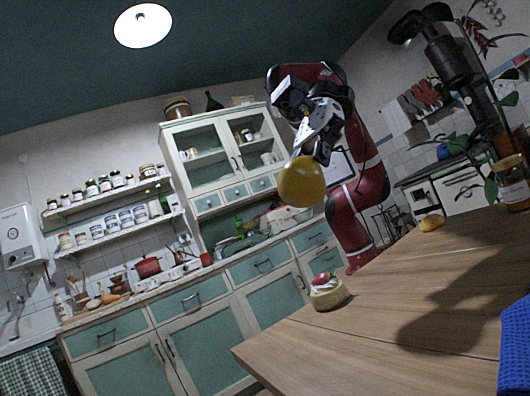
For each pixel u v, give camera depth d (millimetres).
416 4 2117
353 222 1179
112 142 2125
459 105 2126
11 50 1182
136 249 1962
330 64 619
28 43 1209
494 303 263
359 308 457
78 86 1747
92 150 2043
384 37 2537
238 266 1719
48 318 1564
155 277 1651
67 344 1180
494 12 1582
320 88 560
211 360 1441
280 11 1934
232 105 2387
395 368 255
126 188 1889
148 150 2224
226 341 1507
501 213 514
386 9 2361
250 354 456
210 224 2230
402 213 2960
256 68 2630
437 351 247
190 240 2137
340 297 513
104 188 1871
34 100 1624
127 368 1264
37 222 1648
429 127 2455
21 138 1833
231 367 1467
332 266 1979
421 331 297
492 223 494
